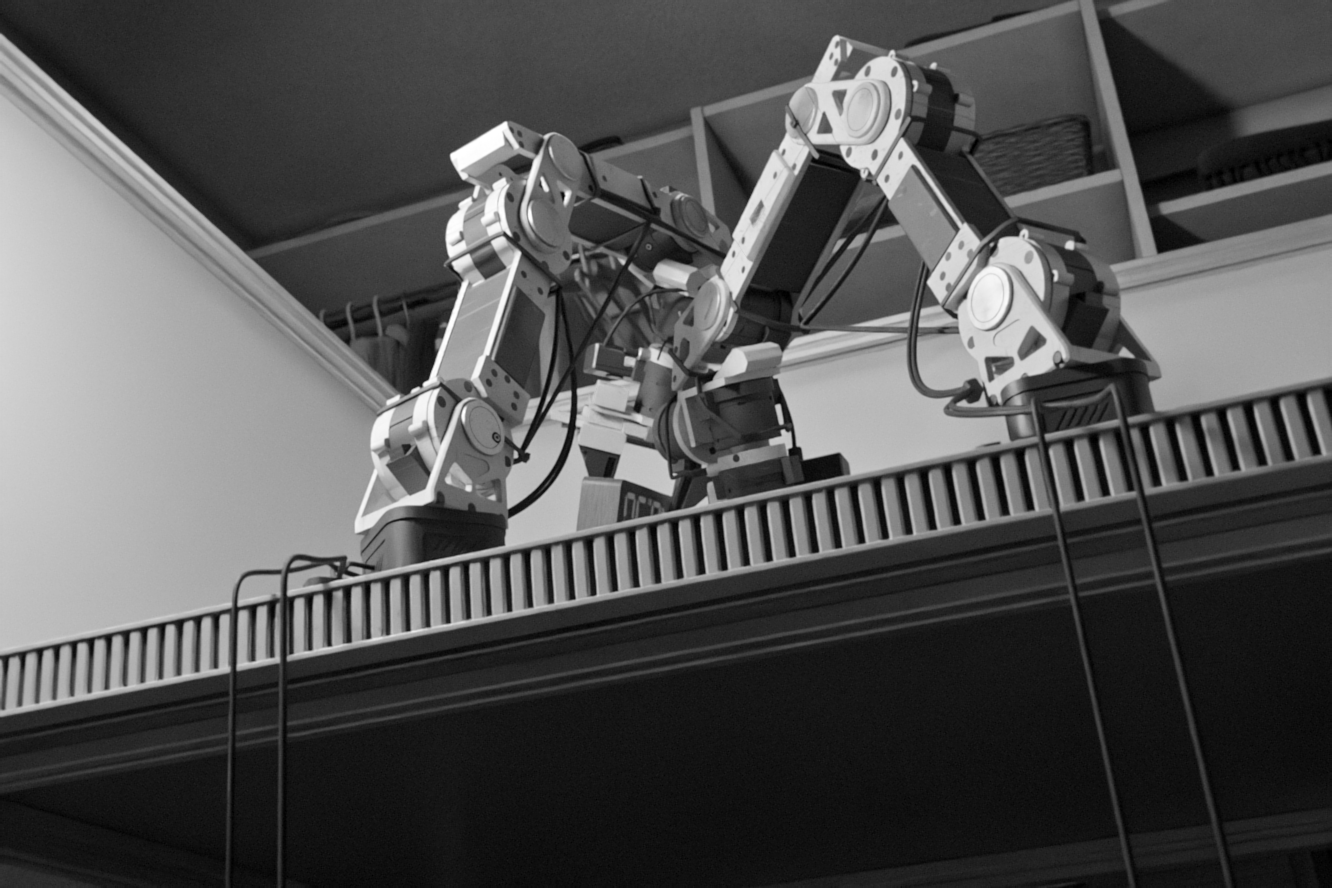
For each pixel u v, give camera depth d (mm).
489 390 1169
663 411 1438
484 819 1417
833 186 1296
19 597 1364
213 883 1481
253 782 1236
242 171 3195
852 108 1198
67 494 1458
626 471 2146
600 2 2825
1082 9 2456
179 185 3179
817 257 1338
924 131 1168
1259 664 1152
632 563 892
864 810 1507
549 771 1277
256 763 1186
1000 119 2706
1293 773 1504
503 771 1265
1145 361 994
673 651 904
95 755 1008
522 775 1282
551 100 3066
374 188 3283
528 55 2940
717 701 1131
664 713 1148
